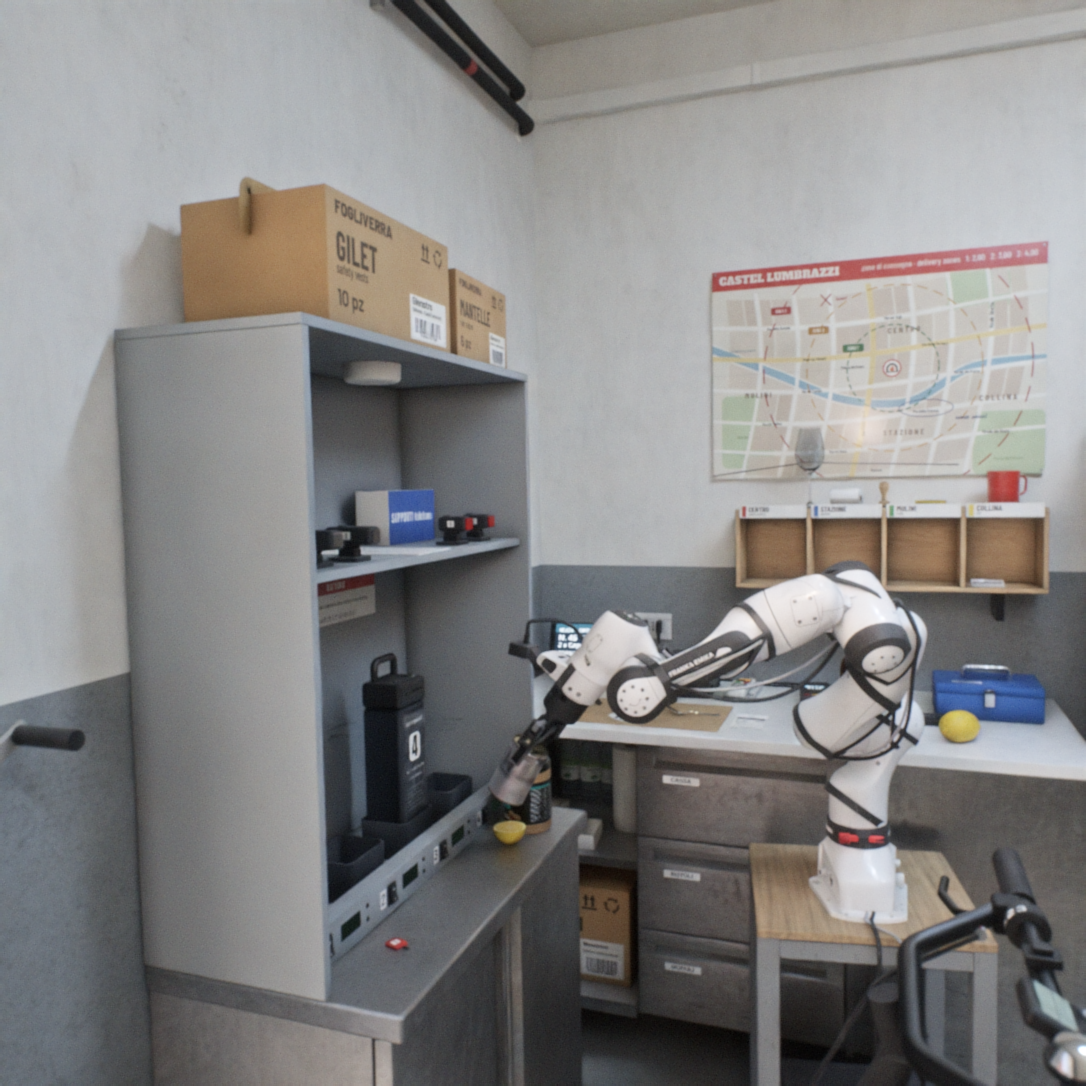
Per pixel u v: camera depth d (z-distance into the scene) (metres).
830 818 1.851
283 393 1.260
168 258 1.468
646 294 2.886
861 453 2.688
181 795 1.367
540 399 3.028
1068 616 2.545
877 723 1.737
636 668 1.565
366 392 1.990
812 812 2.187
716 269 2.808
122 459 1.363
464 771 2.129
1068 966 2.021
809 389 2.726
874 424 2.671
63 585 1.283
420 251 1.604
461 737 2.126
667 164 2.837
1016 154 2.514
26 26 1.224
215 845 1.352
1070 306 2.494
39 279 1.245
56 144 1.269
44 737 1.104
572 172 2.941
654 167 2.851
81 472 1.311
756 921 1.729
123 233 1.381
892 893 1.734
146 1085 1.432
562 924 1.955
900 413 2.645
